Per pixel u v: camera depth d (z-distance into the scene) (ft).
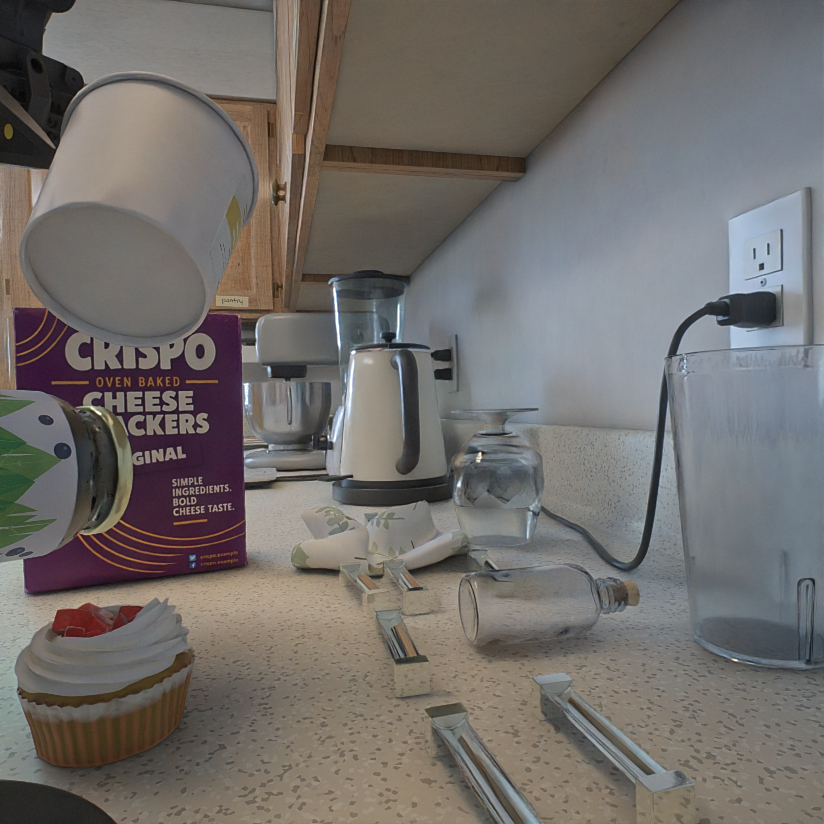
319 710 0.856
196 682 0.955
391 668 0.987
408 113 2.316
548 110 2.322
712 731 0.775
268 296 6.862
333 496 2.776
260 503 2.764
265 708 0.866
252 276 6.846
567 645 1.061
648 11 1.746
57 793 0.574
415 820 0.624
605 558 1.600
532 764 0.715
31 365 1.425
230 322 1.609
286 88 3.234
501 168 2.740
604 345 2.159
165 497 1.539
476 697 0.882
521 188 2.835
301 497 2.916
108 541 1.487
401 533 1.732
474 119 2.379
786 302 1.363
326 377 8.078
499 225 3.124
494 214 3.189
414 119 2.366
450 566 1.600
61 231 0.786
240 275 6.796
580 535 1.927
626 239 2.005
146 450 1.522
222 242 0.892
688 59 1.684
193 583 1.506
